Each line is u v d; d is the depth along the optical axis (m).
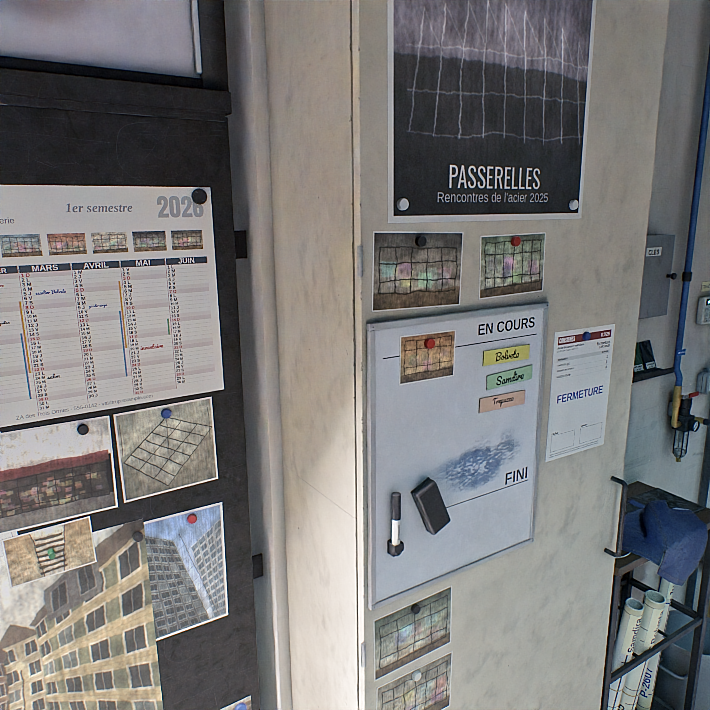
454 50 1.025
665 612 2.119
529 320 1.242
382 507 1.120
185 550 1.305
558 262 1.269
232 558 1.373
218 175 1.193
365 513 1.111
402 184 1.019
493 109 1.096
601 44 1.216
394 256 1.038
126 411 1.182
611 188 1.317
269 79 1.185
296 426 1.291
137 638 1.283
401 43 0.968
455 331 1.136
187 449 1.265
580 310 1.338
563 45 1.160
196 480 1.289
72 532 1.168
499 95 1.097
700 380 2.298
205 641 1.375
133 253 1.134
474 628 1.345
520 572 1.398
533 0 1.099
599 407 1.444
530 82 1.132
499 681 1.433
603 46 1.220
